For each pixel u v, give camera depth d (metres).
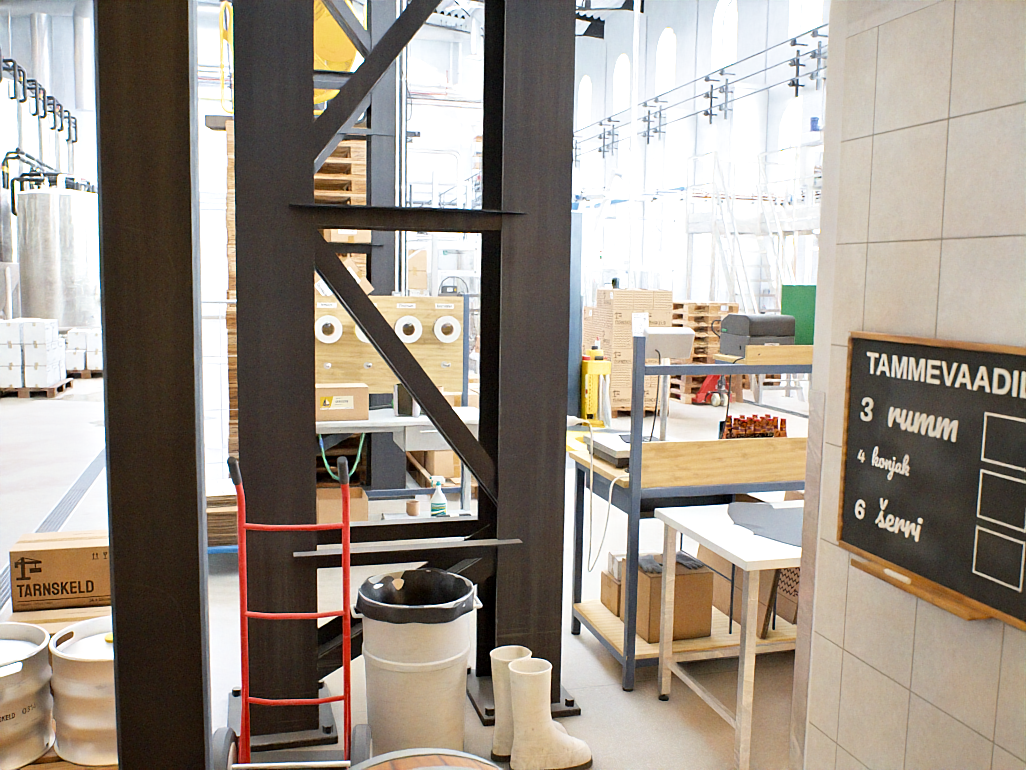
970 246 1.514
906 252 1.664
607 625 4.276
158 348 1.598
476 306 16.182
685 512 3.775
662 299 11.828
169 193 1.574
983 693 1.498
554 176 3.518
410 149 20.187
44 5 32.715
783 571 4.447
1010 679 1.444
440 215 3.429
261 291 3.276
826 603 1.913
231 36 8.141
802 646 1.995
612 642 4.083
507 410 3.572
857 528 1.791
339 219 3.332
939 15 1.570
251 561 3.373
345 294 3.384
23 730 2.959
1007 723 1.450
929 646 1.620
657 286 23.635
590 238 20.396
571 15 3.465
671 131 28.266
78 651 3.086
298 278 3.306
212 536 5.357
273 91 3.211
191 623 1.665
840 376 1.858
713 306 13.271
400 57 7.010
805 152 15.728
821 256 1.913
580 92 38.414
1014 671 1.436
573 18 3.469
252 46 3.176
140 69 1.540
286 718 3.473
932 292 1.602
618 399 11.840
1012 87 1.422
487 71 3.725
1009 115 1.429
